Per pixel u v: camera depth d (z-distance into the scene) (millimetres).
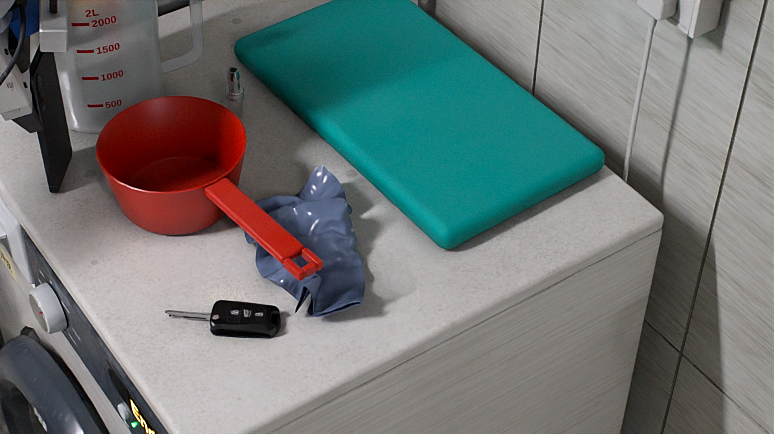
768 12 1276
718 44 1351
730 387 1558
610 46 1498
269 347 1287
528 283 1350
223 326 1287
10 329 1752
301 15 1616
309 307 1307
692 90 1411
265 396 1245
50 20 1258
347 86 1521
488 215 1382
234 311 1298
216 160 1459
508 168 1426
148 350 1282
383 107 1495
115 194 1379
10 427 1767
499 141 1456
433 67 1547
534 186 1409
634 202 1434
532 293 1359
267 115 1530
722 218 1452
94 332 1331
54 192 1430
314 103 1499
